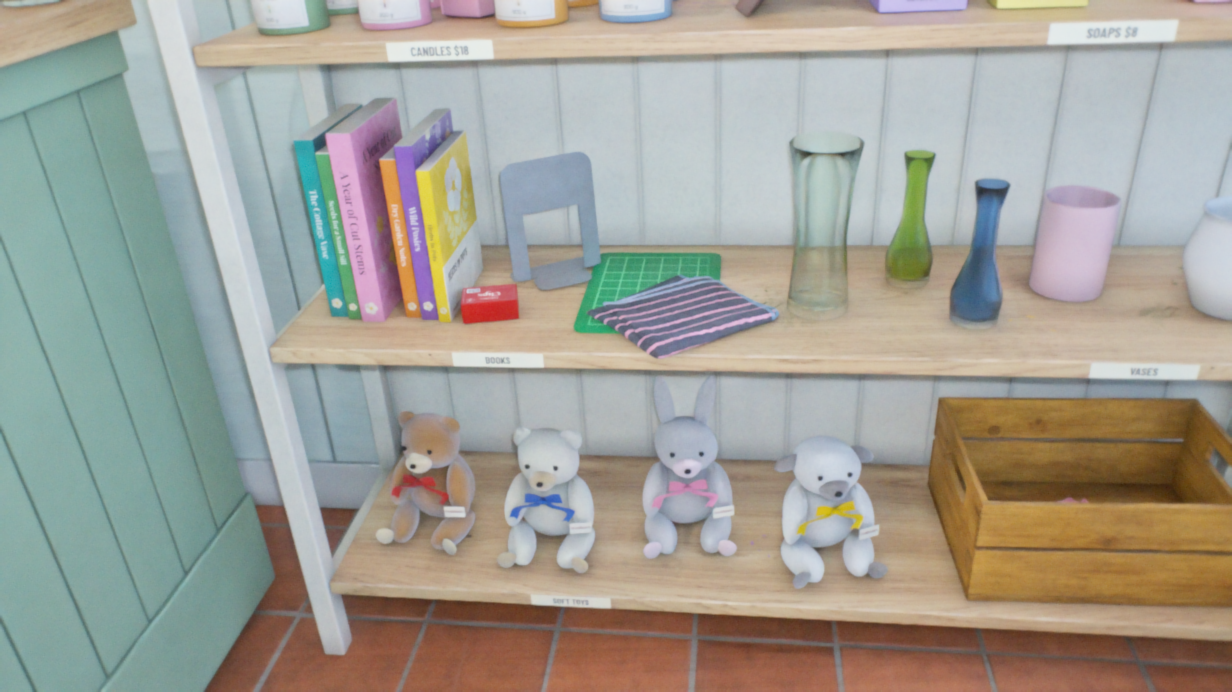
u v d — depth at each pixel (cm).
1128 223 126.5
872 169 127.3
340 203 111.3
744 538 135.3
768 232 133.4
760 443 150.5
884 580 126.3
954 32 87.2
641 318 112.9
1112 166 123.2
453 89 129.2
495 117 130.3
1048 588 120.0
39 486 98.9
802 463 123.8
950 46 87.9
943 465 133.9
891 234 131.3
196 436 127.6
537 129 130.4
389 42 94.2
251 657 138.5
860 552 125.7
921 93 121.7
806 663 132.2
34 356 98.0
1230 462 123.1
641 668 133.0
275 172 140.0
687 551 133.4
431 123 115.4
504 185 120.4
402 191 110.2
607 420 152.1
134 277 114.1
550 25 97.2
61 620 102.4
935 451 138.6
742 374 144.9
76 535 104.6
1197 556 115.6
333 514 167.4
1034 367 102.4
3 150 93.5
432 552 136.0
